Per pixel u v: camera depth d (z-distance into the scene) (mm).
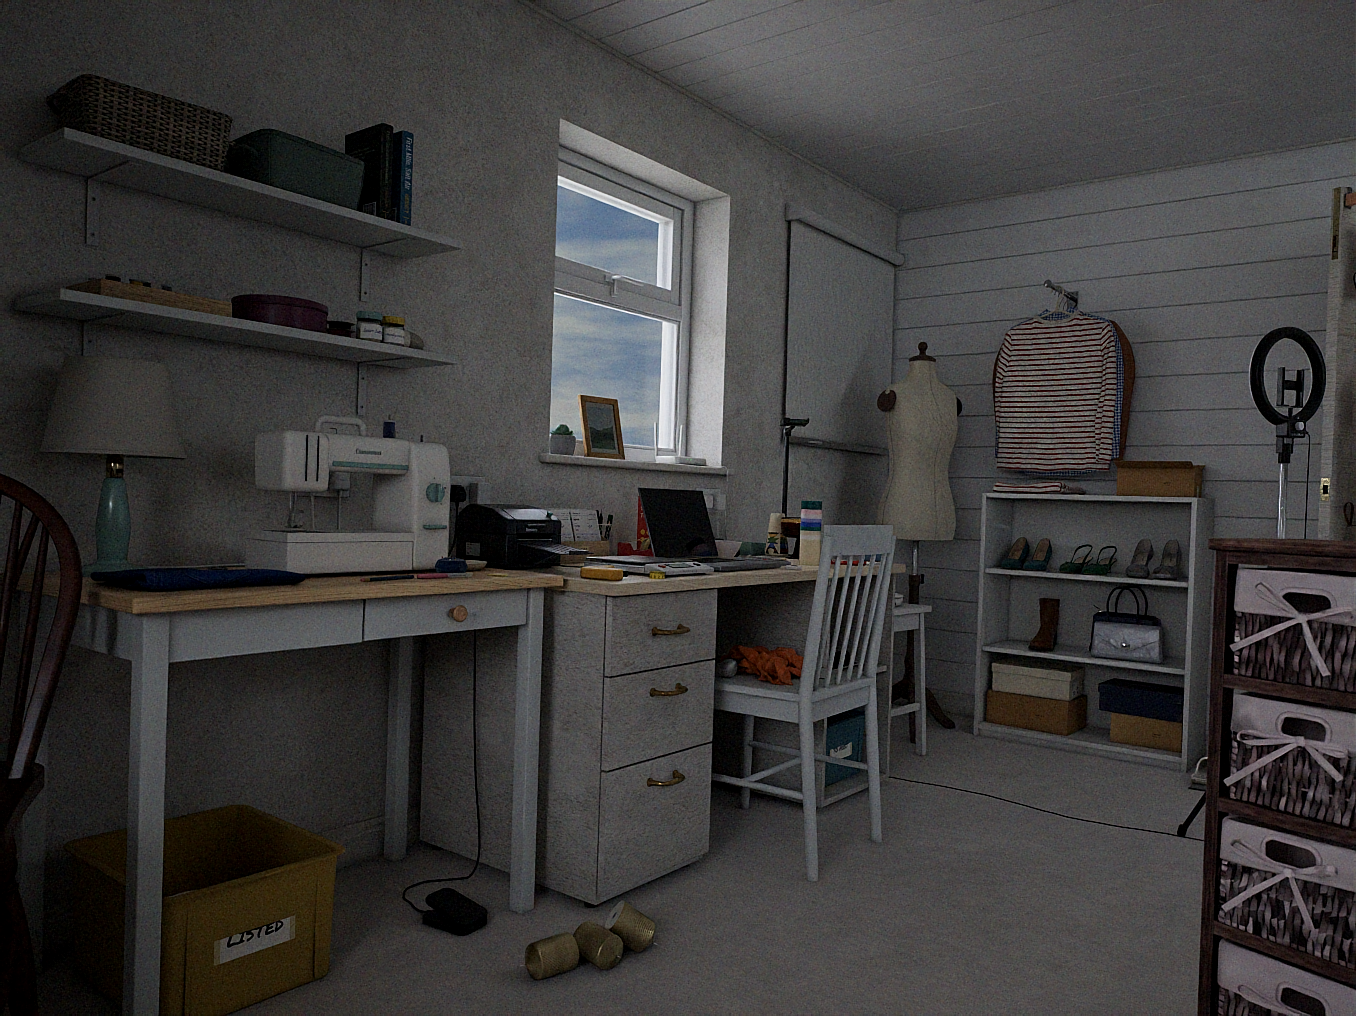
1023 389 4154
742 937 2125
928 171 4160
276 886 1798
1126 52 3032
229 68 2172
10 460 1869
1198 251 3945
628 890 2307
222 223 2172
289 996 1815
